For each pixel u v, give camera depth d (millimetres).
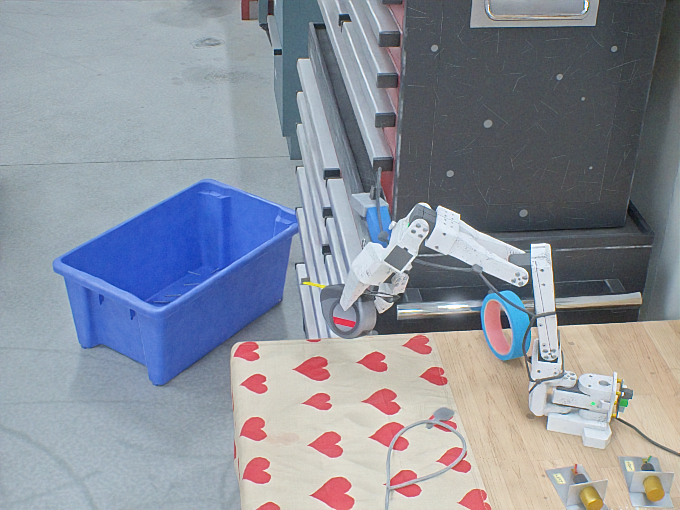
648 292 1837
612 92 1579
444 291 1677
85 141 4186
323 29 2452
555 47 1531
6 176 3922
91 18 5378
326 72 2201
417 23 1488
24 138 4194
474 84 1545
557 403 1412
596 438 1391
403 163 1598
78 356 3019
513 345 1506
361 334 1395
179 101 4536
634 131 1619
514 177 1633
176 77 4757
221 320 3018
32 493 2558
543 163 1627
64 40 5109
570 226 1693
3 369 2959
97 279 2850
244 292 3058
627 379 1523
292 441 1391
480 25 1499
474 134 1587
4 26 5250
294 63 3890
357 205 1368
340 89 2158
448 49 1512
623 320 1752
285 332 3145
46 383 2913
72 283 2932
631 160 1644
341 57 1980
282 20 3807
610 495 1324
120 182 3906
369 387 1490
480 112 1569
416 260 1330
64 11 5457
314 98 2268
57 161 4035
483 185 1634
